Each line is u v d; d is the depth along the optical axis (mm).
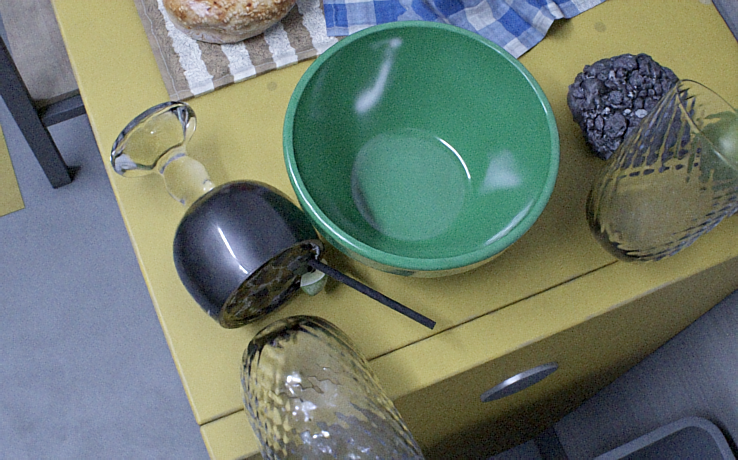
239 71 654
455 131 633
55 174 1640
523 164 592
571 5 694
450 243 601
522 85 584
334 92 597
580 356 777
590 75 659
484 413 873
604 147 640
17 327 1591
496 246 537
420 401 637
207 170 631
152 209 618
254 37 663
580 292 617
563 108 664
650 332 835
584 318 611
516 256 623
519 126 596
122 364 1582
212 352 588
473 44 590
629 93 643
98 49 658
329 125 604
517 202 581
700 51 690
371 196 622
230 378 583
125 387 1568
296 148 563
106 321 1606
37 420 1538
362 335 598
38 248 1644
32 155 1705
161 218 617
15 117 1433
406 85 621
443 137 638
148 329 1606
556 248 627
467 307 609
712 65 686
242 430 572
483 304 610
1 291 1611
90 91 646
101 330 1600
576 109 651
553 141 563
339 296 606
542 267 621
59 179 1661
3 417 1535
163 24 663
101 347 1589
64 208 1673
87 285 1626
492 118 612
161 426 1550
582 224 634
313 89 578
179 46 657
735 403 906
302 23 670
